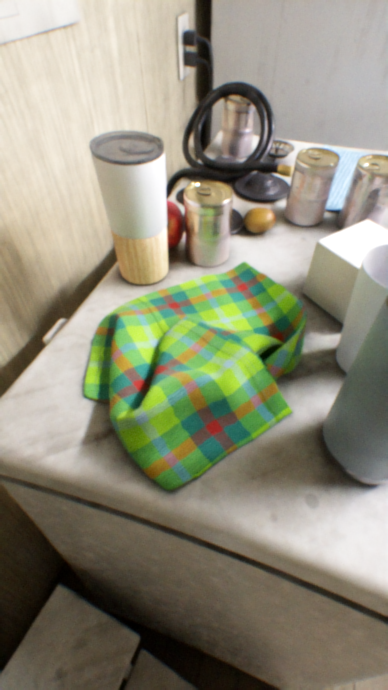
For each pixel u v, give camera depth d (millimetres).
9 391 448
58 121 632
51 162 633
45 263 670
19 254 608
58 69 613
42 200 631
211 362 436
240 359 423
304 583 387
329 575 343
